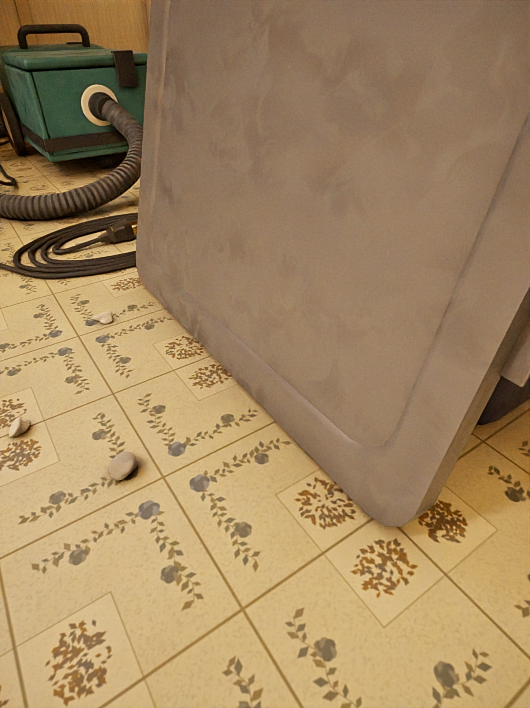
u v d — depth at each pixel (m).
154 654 0.245
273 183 0.348
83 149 0.953
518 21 0.198
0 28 1.276
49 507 0.320
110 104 0.876
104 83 0.916
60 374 0.439
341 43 0.278
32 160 1.114
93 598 0.269
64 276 0.599
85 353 0.467
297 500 0.322
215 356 0.449
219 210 0.416
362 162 0.277
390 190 0.263
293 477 0.338
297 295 0.343
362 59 0.267
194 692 0.231
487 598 0.267
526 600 0.266
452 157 0.230
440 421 0.251
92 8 1.370
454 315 0.236
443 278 0.243
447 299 0.243
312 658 0.243
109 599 0.268
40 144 0.934
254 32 0.343
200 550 0.293
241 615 0.261
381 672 0.237
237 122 0.375
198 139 0.429
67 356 0.463
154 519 0.311
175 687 0.233
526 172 0.199
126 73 0.922
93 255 0.661
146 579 0.278
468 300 0.228
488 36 0.209
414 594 0.269
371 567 0.283
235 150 0.383
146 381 0.430
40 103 0.874
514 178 0.203
